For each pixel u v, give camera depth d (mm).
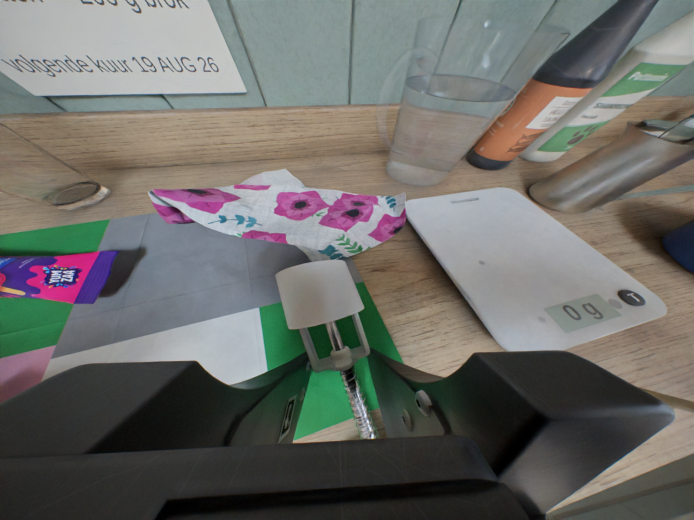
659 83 190
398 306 148
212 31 150
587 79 162
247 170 246
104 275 137
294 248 175
